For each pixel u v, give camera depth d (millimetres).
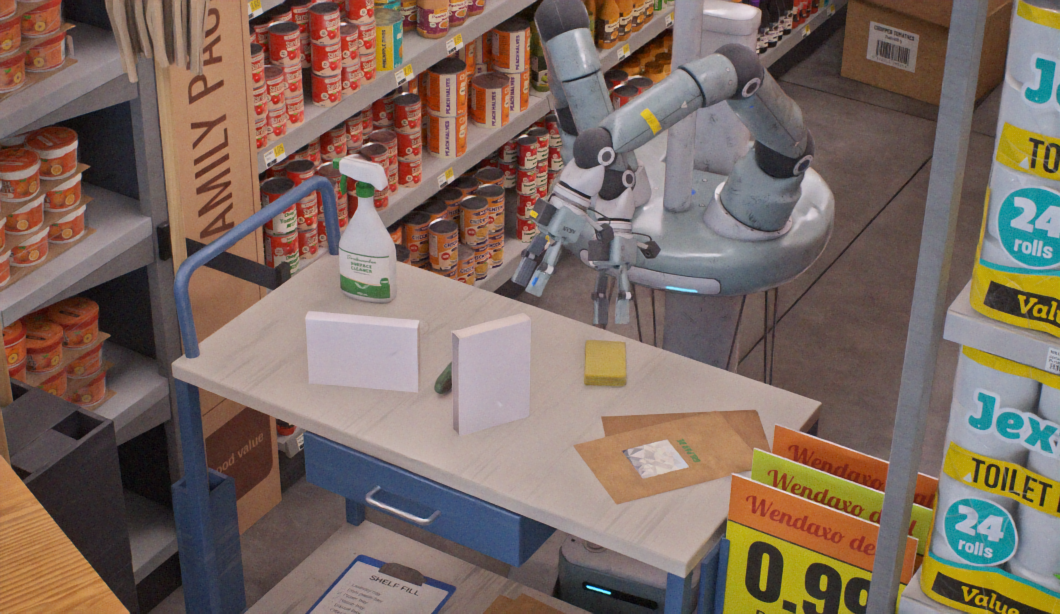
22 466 2935
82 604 2466
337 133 4234
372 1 4068
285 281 3430
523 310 3352
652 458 2974
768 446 3006
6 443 2876
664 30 5634
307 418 3064
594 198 3466
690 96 2954
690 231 3410
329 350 3107
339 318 3078
